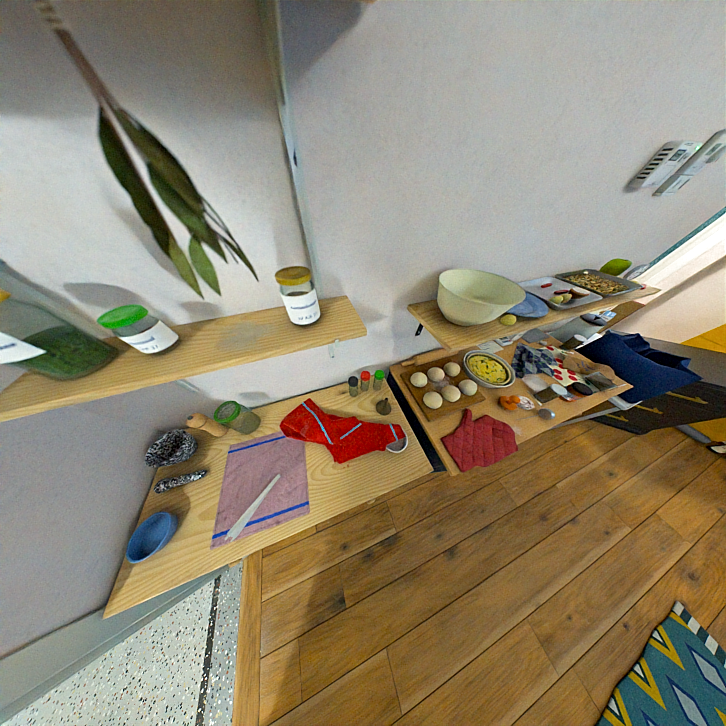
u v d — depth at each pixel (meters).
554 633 0.813
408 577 0.931
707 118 0.380
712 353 1.137
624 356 0.763
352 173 0.266
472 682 0.734
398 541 1.024
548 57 0.237
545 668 0.754
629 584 0.909
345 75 0.198
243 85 0.183
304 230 0.294
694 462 1.295
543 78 0.251
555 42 0.228
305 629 0.823
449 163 0.295
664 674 0.737
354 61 0.193
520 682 0.734
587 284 0.608
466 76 0.227
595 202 0.464
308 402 0.700
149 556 0.400
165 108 0.178
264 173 0.236
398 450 0.573
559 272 0.676
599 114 0.309
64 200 0.200
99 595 0.385
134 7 0.141
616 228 0.580
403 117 0.238
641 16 0.234
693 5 0.241
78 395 0.234
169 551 0.426
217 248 0.173
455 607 0.865
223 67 0.172
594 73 0.264
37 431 0.363
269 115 0.202
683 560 0.965
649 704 0.696
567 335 0.958
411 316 0.587
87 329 0.298
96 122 0.172
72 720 0.679
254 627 0.826
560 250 0.574
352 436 0.592
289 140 0.215
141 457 0.537
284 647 0.790
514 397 0.629
